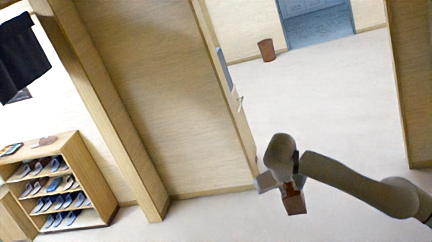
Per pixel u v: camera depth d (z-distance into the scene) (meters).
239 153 3.365
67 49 2.848
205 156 3.456
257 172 3.543
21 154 3.530
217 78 3.031
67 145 3.448
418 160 3.052
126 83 3.235
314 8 7.393
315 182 3.339
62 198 3.865
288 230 2.982
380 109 3.936
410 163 3.068
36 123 3.661
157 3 2.832
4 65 2.538
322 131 3.949
